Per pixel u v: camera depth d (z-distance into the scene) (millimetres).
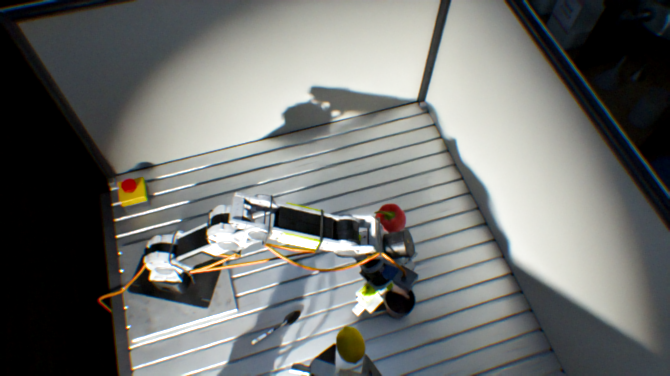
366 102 1556
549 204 1098
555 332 1210
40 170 2364
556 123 1003
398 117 1597
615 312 977
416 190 1469
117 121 1301
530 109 1075
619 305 960
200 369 1206
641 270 880
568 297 1119
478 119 1306
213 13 1119
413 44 1403
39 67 1073
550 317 1214
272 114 1467
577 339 1127
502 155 1236
